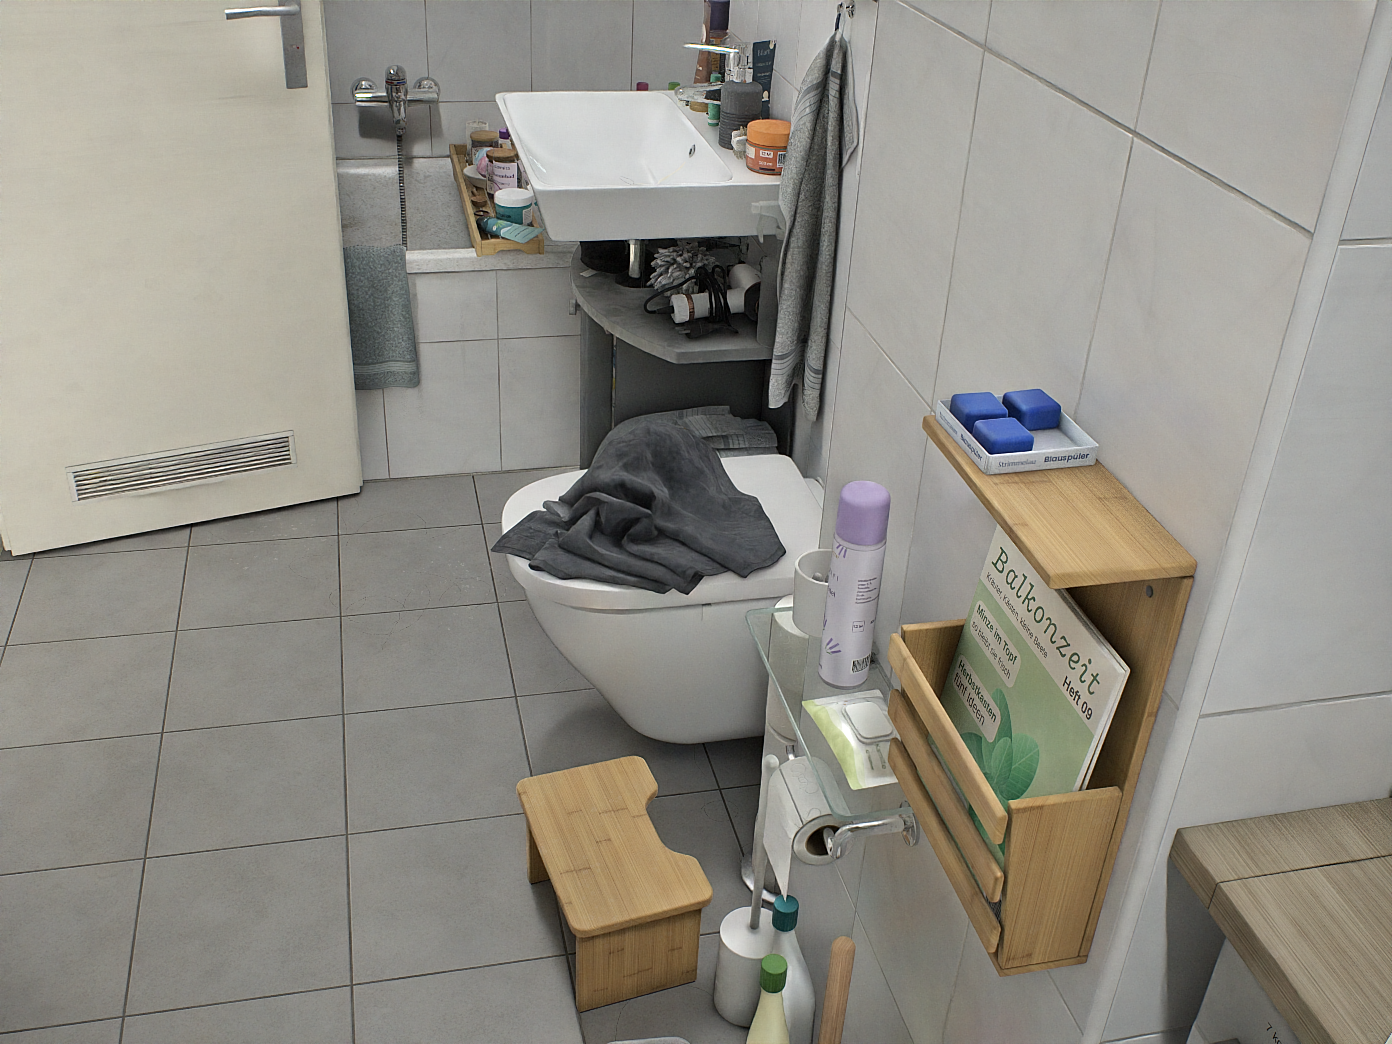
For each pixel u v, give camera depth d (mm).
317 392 2911
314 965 1965
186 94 2514
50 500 2766
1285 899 929
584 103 2745
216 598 2723
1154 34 906
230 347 2780
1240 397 845
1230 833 982
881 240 1410
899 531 1424
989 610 1127
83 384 2684
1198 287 879
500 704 2487
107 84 2447
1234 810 993
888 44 1351
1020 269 1117
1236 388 849
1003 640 1103
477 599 2765
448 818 2233
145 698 2451
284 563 2841
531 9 3376
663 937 1900
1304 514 861
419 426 3101
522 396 3121
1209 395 877
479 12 3351
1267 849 969
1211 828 985
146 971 1939
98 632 2609
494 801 2272
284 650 2591
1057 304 1062
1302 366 802
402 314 2930
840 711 1368
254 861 2130
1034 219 1087
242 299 2744
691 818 2261
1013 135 1110
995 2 1122
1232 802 988
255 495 2961
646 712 2187
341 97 3378
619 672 2110
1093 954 1084
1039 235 1081
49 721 2384
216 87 2531
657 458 2146
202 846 2151
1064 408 1064
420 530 2976
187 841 2159
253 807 2231
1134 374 962
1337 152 743
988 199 1164
